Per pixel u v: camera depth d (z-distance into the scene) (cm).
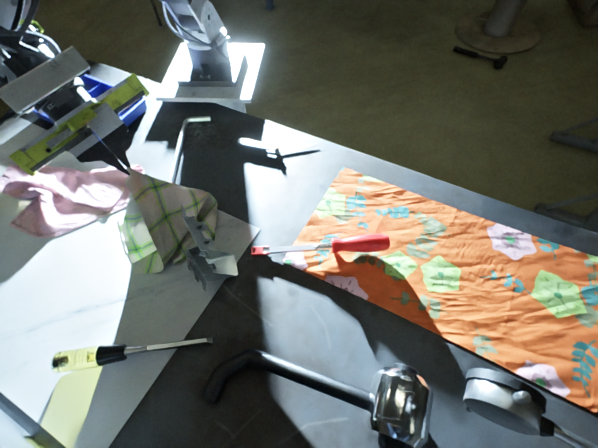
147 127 77.1
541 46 240.1
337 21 273.2
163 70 246.9
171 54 258.2
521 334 48.6
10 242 61.4
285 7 290.1
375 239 54.5
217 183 66.9
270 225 60.9
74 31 283.9
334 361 47.8
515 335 48.5
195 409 45.3
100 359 46.9
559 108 204.7
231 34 270.0
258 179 67.0
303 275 55.3
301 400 45.3
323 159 69.1
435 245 57.0
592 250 55.4
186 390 46.6
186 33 72.2
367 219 60.5
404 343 48.7
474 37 248.3
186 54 87.9
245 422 44.2
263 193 65.0
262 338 50.1
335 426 43.5
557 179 175.7
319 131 203.6
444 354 47.7
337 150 70.3
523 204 168.2
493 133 196.0
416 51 244.9
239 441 43.1
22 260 59.2
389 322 50.5
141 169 69.5
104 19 293.2
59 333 51.7
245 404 45.4
